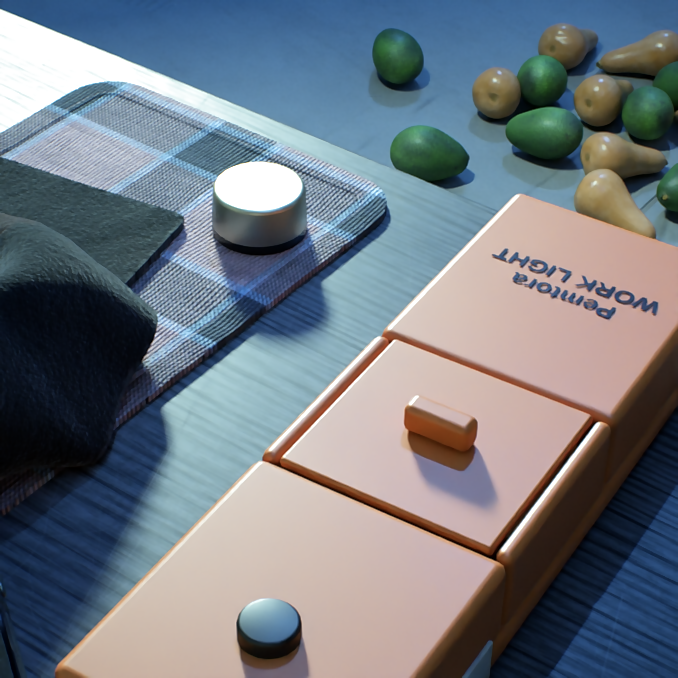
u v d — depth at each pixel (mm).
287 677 360
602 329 454
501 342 449
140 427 475
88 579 430
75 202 550
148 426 475
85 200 551
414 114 2349
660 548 441
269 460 414
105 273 481
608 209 2103
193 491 455
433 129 2188
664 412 469
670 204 2134
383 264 536
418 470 409
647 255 480
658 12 2598
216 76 2421
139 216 545
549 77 2316
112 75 625
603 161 2173
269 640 362
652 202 2195
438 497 402
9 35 648
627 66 2421
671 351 451
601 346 448
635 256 480
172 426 475
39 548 438
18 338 448
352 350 503
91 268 477
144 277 525
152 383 486
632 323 456
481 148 2284
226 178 539
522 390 433
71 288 465
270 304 517
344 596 378
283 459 412
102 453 462
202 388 488
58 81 621
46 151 580
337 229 546
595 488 430
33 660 409
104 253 529
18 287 453
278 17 2561
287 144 590
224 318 510
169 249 536
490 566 386
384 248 543
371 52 2482
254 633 363
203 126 594
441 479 407
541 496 404
